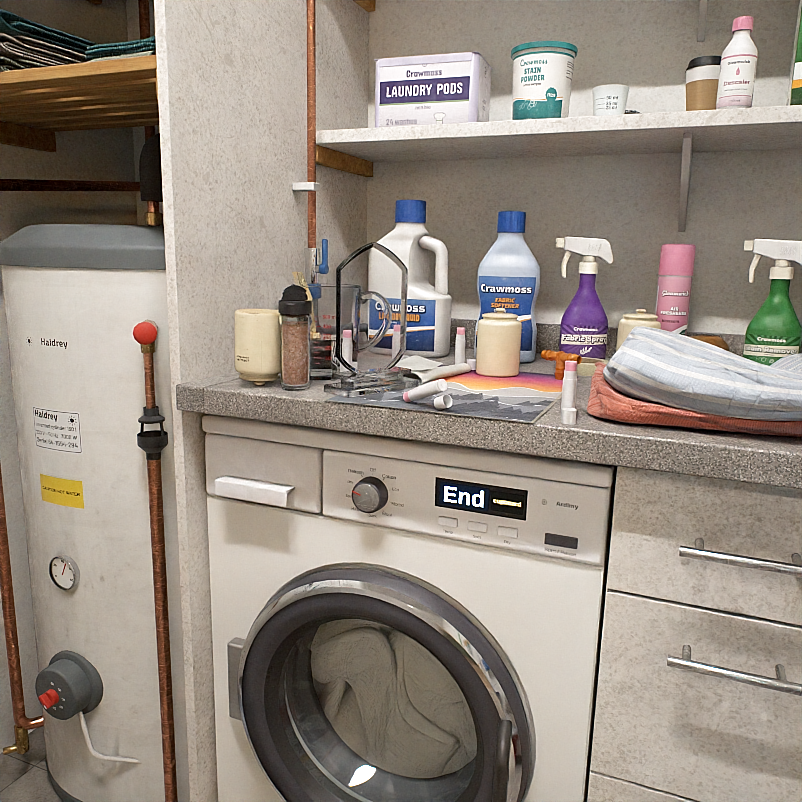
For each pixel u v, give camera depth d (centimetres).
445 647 91.3
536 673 92.0
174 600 126.3
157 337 116.3
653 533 80.8
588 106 130.6
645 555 81.6
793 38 116.5
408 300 129.2
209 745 116.6
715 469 73.7
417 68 119.4
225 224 106.8
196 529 107.7
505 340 109.0
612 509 89.4
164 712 125.0
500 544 90.0
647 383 77.6
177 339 99.8
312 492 99.7
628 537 82.0
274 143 116.7
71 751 134.5
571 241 120.9
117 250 112.0
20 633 155.6
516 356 110.6
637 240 131.5
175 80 94.0
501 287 124.5
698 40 120.9
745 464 72.5
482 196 141.2
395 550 96.8
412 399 88.5
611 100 108.4
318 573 100.1
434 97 119.3
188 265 100.0
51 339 116.8
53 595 128.6
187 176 98.0
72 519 122.8
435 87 119.0
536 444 80.7
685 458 74.6
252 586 107.8
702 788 84.1
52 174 151.4
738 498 76.6
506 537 89.5
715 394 74.3
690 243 128.1
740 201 123.8
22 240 116.9
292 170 122.5
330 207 136.2
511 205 139.3
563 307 139.0
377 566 99.4
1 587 135.7
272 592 106.5
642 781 86.9
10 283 120.5
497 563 91.3
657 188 128.6
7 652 138.6
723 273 126.9
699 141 114.0
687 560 79.9
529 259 123.5
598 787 89.3
